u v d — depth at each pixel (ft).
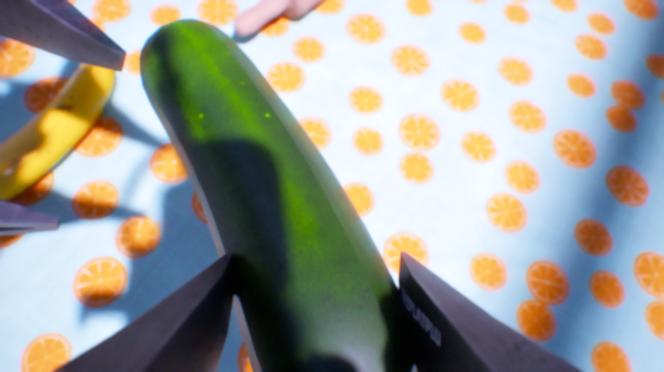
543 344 0.960
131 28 1.183
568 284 1.022
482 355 0.254
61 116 0.961
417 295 0.347
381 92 1.186
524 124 1.194
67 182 0.993
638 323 1.002
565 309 0.997
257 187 0.413
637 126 1.233
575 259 1.050
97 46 0.416
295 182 0.415
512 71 1.266
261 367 0.358
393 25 1.288
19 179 0.916
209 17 1.227
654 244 1.089
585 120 1.222
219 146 0.440
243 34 1.131
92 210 0.973
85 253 0.934
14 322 0.867
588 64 1.309
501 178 1.118
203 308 0.320
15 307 0.878
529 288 1.008
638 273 1.053
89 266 0.925
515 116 1.202
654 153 1.202
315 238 0.382
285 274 0.369
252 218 0.403
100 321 0.884
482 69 1.257
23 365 0.839
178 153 0.485
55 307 0.886
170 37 0.485
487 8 1.358
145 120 1.077
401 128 1.147
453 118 1.177
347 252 0.381
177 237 0.969
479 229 1.055
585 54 1.324
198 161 0.451
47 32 0.413
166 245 0.959
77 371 0.237
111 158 1.027
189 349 0.300
